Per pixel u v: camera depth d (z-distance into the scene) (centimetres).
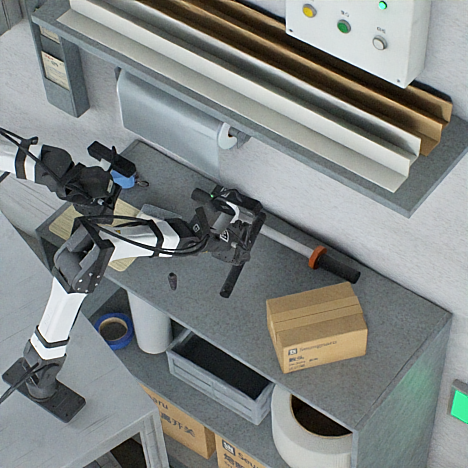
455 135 223.4
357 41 219.9
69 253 236.8
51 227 293.8
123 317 331.3
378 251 275.2
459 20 209.6
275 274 281.7
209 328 272.7
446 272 263.4
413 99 227.5
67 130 335.9
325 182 270.3
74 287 234.3
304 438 290.7
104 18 246.1
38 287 278.8
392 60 217.2
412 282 274.8
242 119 228.8
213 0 247.7
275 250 286.3
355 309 260.7
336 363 265.0
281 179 281.3
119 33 245.9
